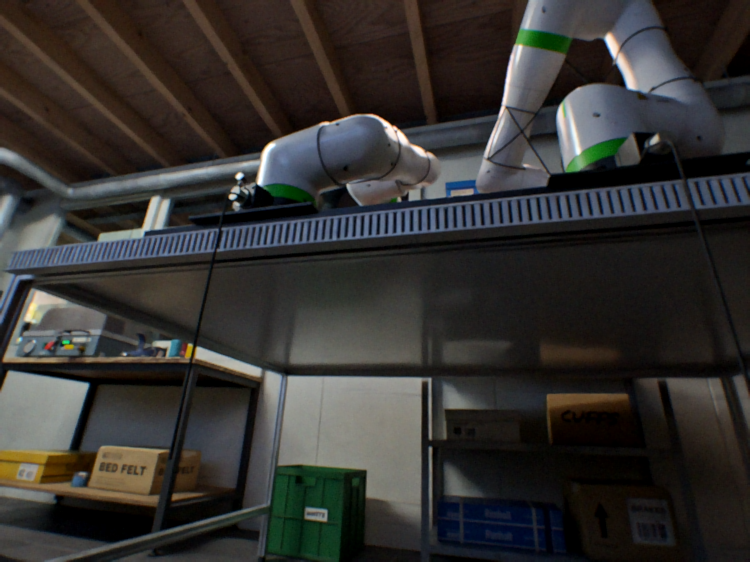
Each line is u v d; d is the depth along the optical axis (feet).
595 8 2.827
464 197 2.007
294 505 5.887
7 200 11.176
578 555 4.906
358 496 6.208
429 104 9.050
